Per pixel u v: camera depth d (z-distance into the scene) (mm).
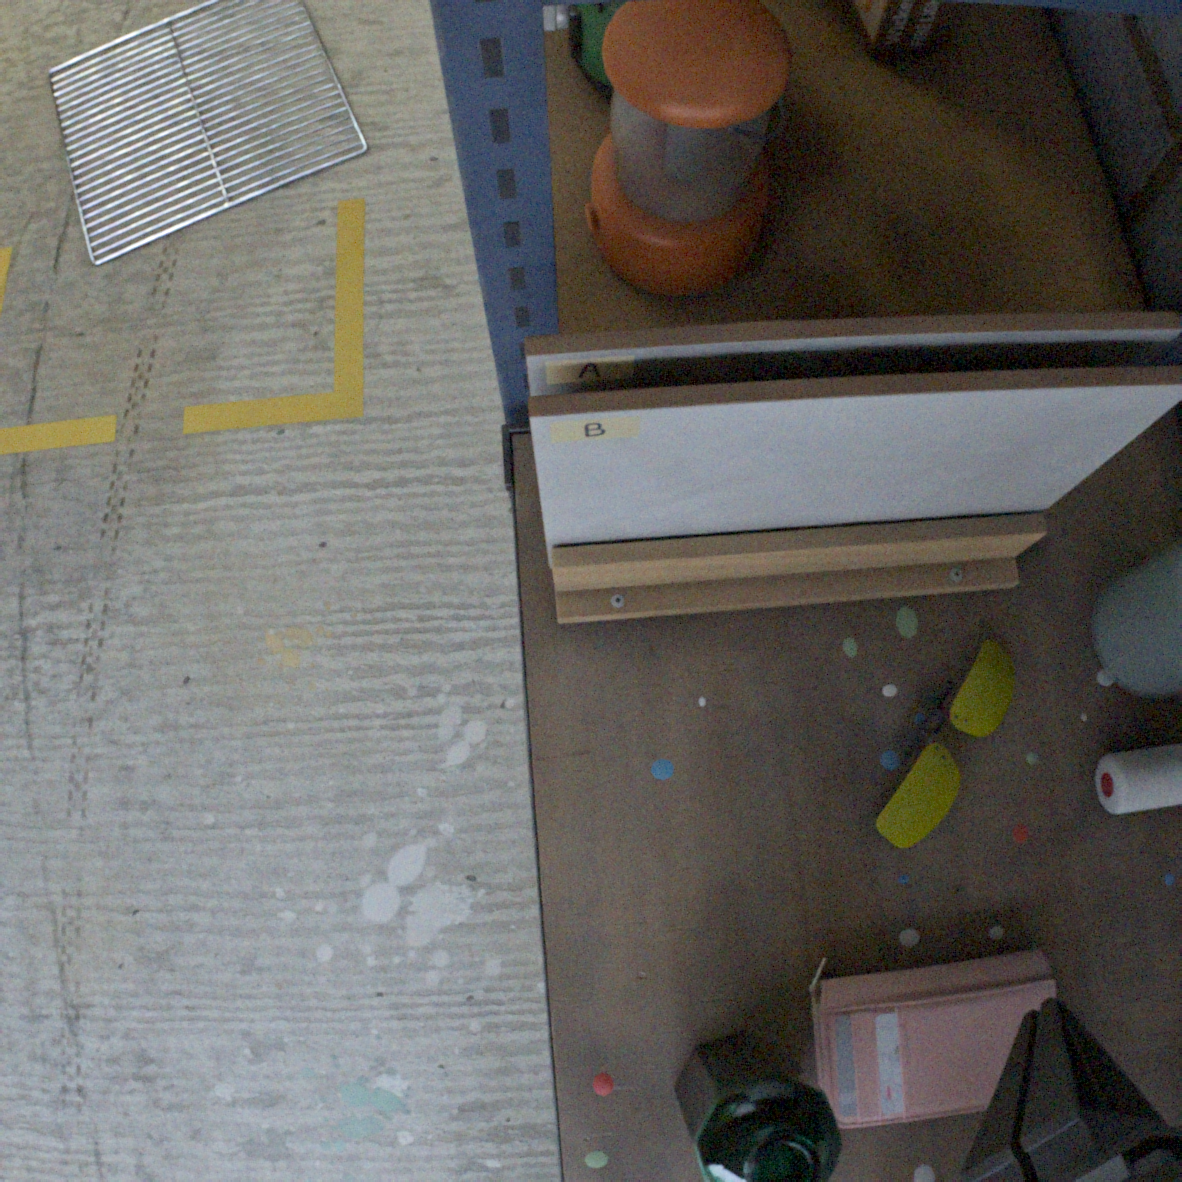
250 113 1761
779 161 678
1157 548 607
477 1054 1354
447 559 1539
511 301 511
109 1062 1339
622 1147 517
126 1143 1308
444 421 1598
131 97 1778
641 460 438
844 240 662
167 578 1529
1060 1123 310
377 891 1411
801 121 688
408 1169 1310
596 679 585
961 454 458
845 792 568
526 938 1397
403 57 1793
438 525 1553
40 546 1542
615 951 545
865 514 536
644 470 449
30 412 1603
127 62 1799
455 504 1562
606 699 582
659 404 388
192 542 1545
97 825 1430
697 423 404
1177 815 563
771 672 586
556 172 674
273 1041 1354
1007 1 327
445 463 1579
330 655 1500
